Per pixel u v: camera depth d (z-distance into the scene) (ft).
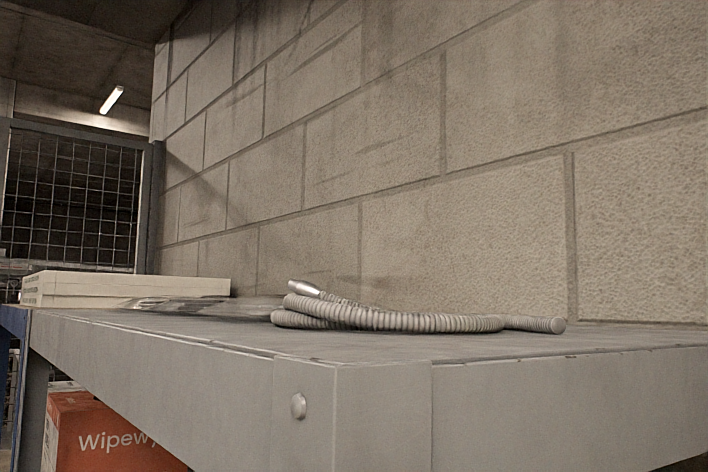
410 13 2.898
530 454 0.667
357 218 3.131
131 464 3.582
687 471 1.623
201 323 1.427
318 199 3.505
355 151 3.208
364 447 0.511
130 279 3.905
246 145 4.531
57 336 2.009
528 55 2.238
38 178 51.116
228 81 4.998
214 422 0.742
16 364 15.002
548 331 1.193
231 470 0.685
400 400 0.542
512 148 2.263
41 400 2.891
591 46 2.007
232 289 4.505
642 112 1.830
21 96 28.412
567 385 0.725
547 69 2.156
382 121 3.017
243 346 0.717
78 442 3.420
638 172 1.823
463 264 2.430
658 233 1.752
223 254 4.731
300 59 3.878
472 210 2.415
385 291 2.864
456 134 2.538
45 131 5.930
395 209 2.856
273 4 4.338
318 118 3.596
